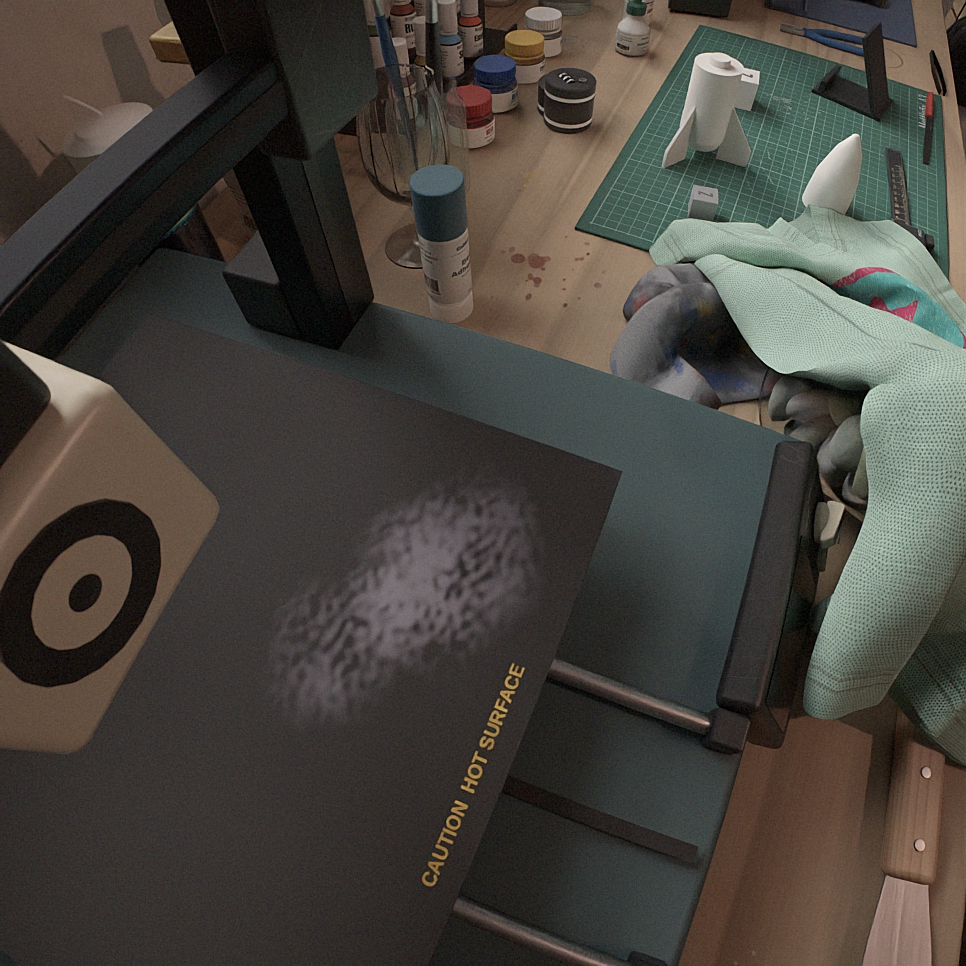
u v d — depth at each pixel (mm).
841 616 218
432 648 194
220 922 154
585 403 280
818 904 243
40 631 82
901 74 591
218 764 176
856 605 213
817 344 278
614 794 204
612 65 571
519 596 202
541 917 185
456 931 183
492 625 197
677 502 257
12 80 290
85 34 317
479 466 224
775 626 215
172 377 246
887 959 225
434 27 327
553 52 570
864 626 211
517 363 291
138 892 157
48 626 83
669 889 189
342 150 498
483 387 284
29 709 83
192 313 310
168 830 166
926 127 525
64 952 149
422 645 194
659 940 181
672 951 179
